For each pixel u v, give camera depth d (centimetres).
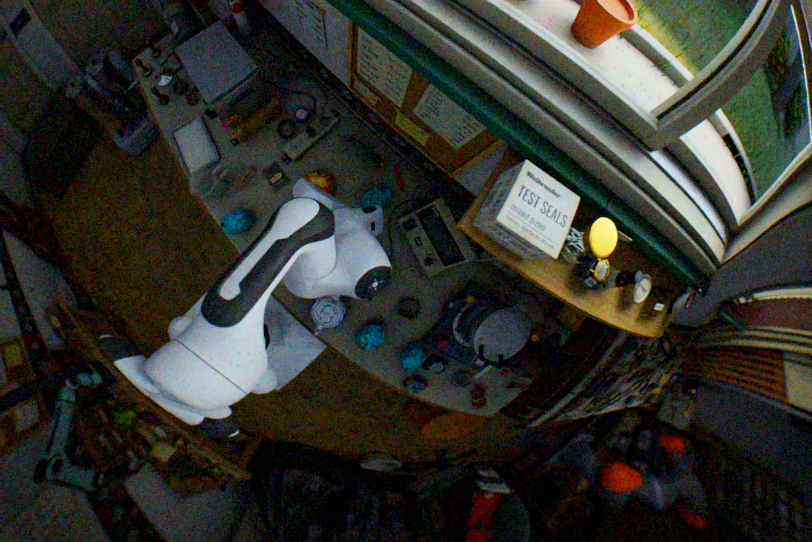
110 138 144.3
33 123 114.0
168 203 131.0
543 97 36.8
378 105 75.2
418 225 72.2
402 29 48.9
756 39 12.7
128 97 129.1
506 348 39.2
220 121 87.5
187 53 69.6
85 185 116.3
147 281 94.7
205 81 65.3
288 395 68.0
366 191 80.7
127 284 86.4
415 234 70.6
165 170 143.1
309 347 52.4
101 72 106.5
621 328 21.1
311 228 34.0
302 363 48.1
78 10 131.5
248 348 17.1
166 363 8.4
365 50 62.3
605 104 34.8
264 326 48.3
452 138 57.6
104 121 115.7
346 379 83.8
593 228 28.1
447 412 50.4
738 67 16.0
